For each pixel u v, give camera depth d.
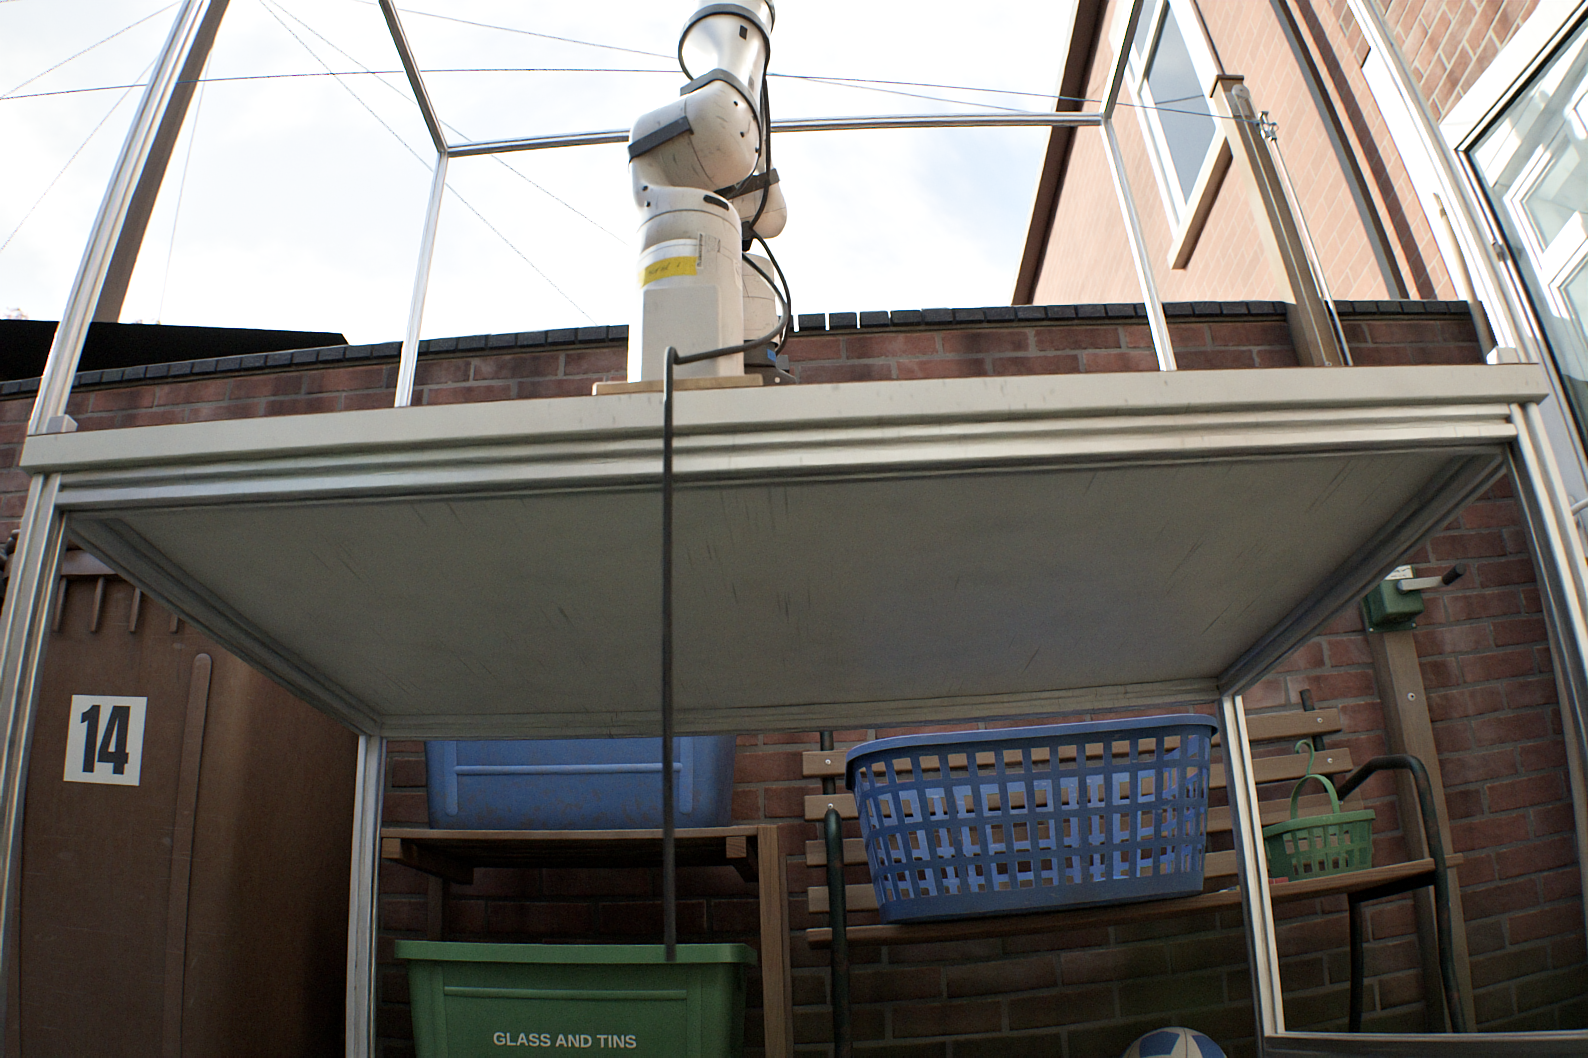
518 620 1.140
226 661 1.570
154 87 0.976
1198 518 0.969
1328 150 3.485
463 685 1.360
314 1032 1.687
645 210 0.918
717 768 1.821
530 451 0.787
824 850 1.980
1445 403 0.786
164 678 1.558
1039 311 2.626
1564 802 2.070
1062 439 0.788
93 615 1.578
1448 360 2.565
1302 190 3.731
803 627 1.190
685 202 0.904
